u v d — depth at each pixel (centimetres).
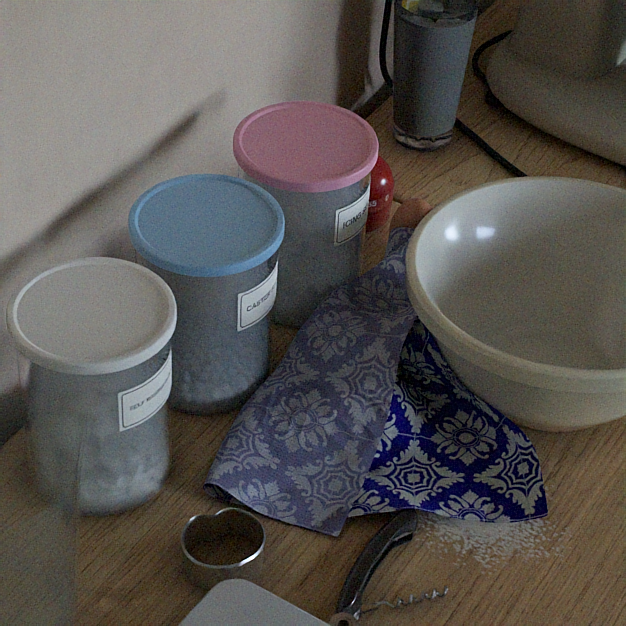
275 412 119.0
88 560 110.5
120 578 109.4
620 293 128.4
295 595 108.9
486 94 157.0
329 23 144.2
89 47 112.6
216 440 119.9
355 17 148.4
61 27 108.9
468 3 144.4
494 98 156.2
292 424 118.2
